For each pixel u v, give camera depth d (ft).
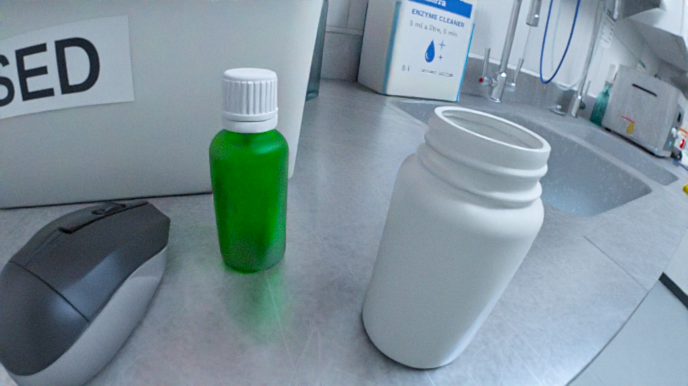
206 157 0.553
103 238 0.311
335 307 0.401
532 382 0.303
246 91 0.320
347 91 1.717
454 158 0.228
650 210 0.868
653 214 0.837
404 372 0.321
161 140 0.501
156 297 0.361
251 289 0.407
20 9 0.263
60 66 0.353
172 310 0.350
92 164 0.468
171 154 0.523
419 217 0.249
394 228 0.285
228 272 0.428
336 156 0.854
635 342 3.270
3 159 0.372
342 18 1.884
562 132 1.854
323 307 0.398
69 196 0.478
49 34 0.315
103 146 0.461
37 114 0.373
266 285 0.418
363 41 1.893
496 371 0.322
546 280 0.483
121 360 0.269
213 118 0.517
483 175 0.219
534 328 0.384
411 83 1.755
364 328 0.375
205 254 0.452
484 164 0.214
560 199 1.790
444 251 0.239
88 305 0.246
